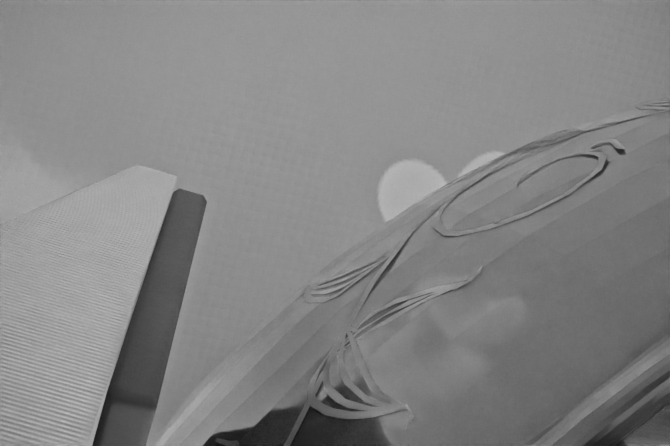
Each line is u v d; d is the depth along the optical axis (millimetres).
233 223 140
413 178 145
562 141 100
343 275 97
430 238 93
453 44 143
